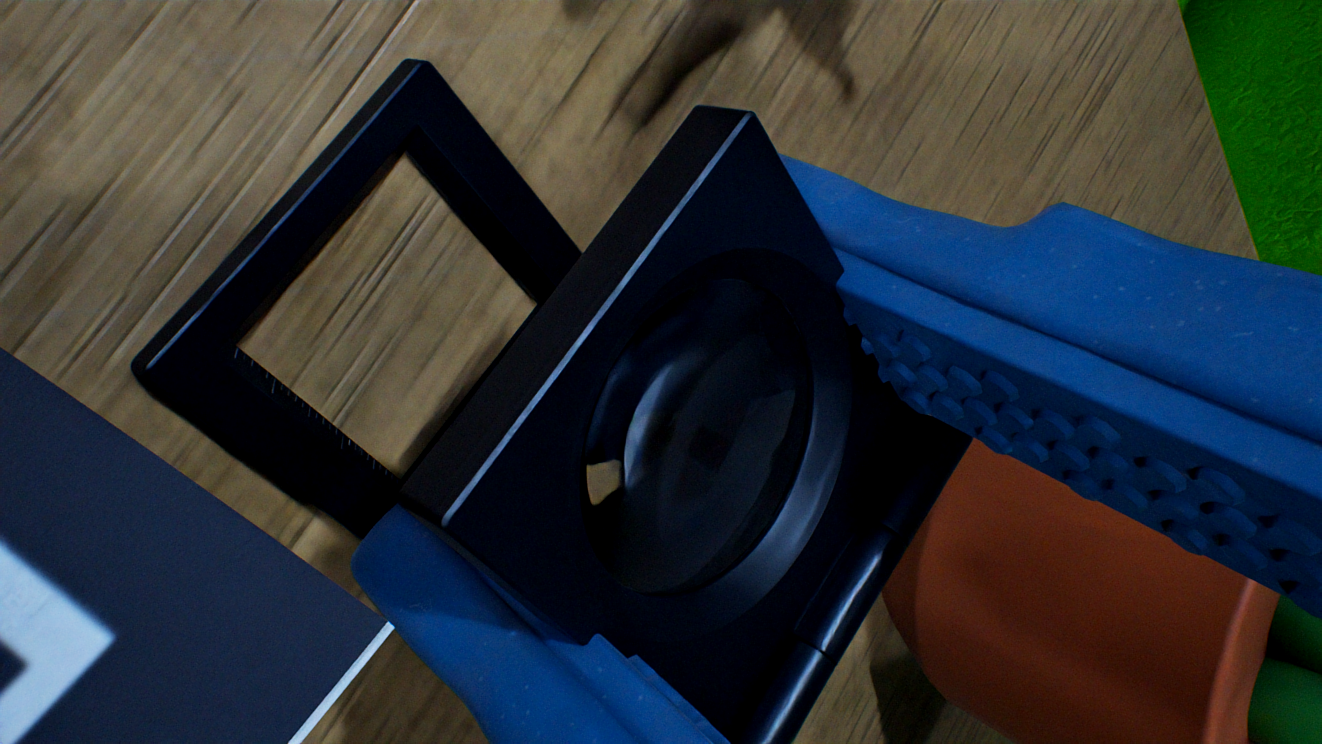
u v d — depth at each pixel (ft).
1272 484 0.239
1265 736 0.548
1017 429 0.304
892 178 0.593
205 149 0.357
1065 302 0.281
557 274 0.445
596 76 0.450
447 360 0.433
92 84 0.333
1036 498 0.583
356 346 0.406
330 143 0.382
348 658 0.192
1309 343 0.248
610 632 0.294
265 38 0.361
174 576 0.207
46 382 0.237
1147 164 0.774
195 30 0.348
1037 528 0.578
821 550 0.350
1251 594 0.507
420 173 0.407
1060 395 0.275
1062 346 0.278
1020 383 0.286
